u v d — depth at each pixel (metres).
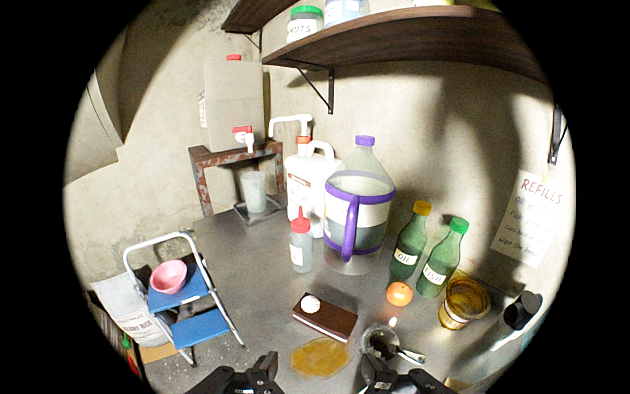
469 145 0.308
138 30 0.365
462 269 0.374
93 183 0.478
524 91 0.175
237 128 0.576
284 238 0.580
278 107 0.791
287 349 0.272
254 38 0.793
